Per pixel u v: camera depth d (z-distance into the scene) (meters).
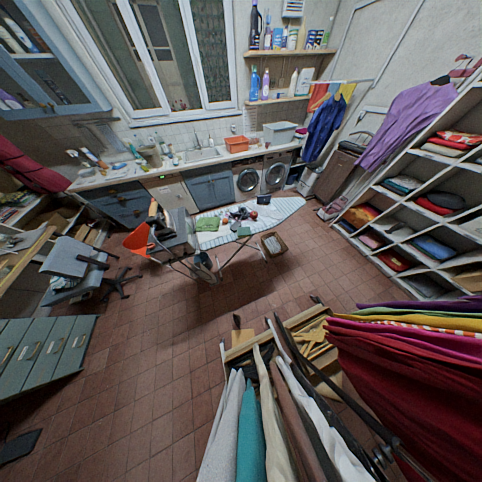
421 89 0.911
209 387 0.965
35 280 1.325
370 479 0.125
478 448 0.187
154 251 0.600
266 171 2.073
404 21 1.002
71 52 0.981
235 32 1.234
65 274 0.855
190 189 1.797
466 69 0.813
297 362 0.943
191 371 1.022
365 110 1.367
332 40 1.452
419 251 1.132
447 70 0.907
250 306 1.297
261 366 0.447
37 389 0.996
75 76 0.970
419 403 0.252
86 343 1.108
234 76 1.498
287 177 2.510
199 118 1.603
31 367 0.814
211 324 1.214
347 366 0.431
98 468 0.777
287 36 1.260
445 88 0.831
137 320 1.261
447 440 0.222
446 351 0.209
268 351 0.966
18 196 1.244
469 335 0.209
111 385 0.992
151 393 0.958
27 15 0.765
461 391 0.184
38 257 1.399
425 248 1.090
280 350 0.980
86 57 1.057
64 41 0.947
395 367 0.266
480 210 0.941
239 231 0.768
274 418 0.234
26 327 0.843
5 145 1.023
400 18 1.013
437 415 0.228
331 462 0.144
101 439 0.841
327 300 1.302
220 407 0.649
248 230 0.776
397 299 1.281
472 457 0.197
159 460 0.785
